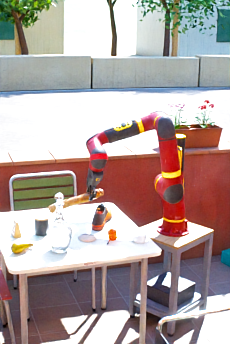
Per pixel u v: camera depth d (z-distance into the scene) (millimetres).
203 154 4275
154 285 3533
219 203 4447
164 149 3049
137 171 4142
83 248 2874
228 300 3849
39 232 3007
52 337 3360
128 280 4126
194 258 4520
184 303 3512
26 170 3876
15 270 2612
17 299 3800
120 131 3150
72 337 3368
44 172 3921
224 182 4406
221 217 4492
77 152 4089
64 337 3365
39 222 2989
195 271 4290
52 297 3846
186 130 4218
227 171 4386
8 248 2845
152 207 4267
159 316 3427
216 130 4300
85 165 4001
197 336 3403
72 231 3091
